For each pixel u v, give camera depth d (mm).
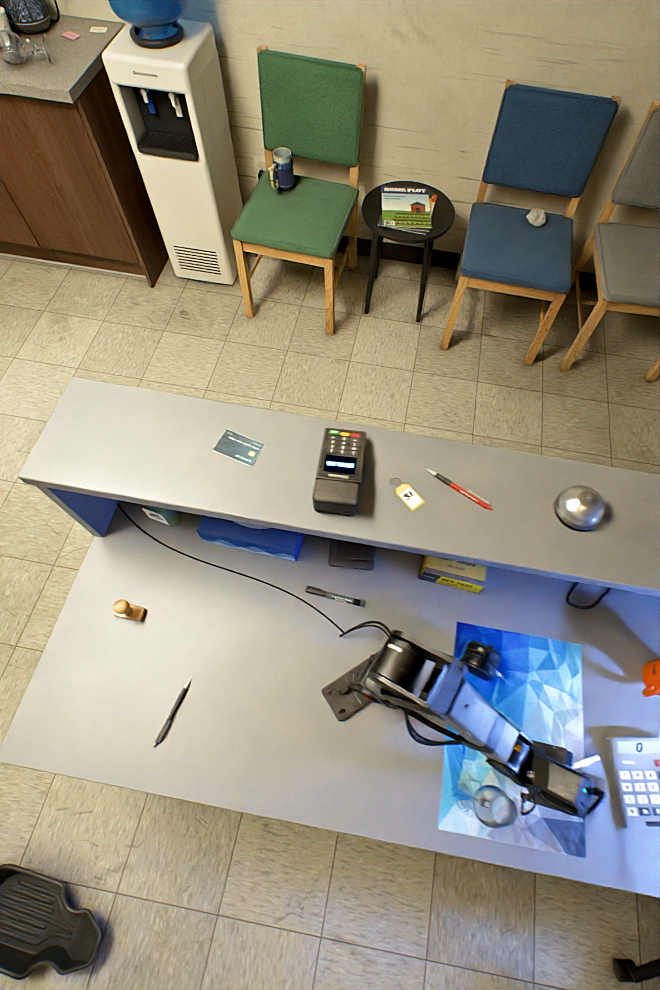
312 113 2089
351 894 1526
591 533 927
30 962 1403
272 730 1057
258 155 2415
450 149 2243
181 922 1482
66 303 2558
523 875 1563
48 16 1946
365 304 2551
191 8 1958
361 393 2373
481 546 908
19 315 2510
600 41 1835
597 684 1122
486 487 962
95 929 1422
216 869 1541
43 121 1952
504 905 1527
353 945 1472
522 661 1137
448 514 934
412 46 1943
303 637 1144
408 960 1462
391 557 1238
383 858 1569
